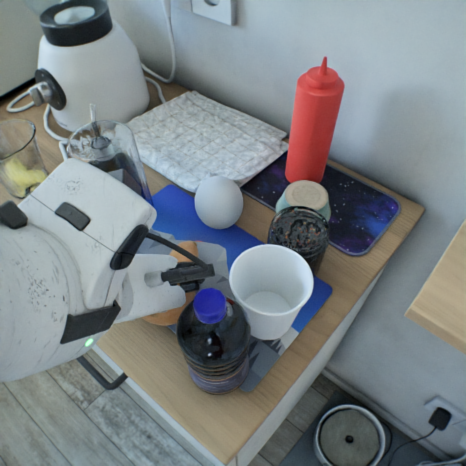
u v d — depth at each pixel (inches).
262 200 21.93
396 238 20.32
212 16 22.76
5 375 7.08
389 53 17.73
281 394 15.82
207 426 15.13
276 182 22.74
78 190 8.86
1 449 44.02
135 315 10.71
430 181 20.89
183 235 20.55
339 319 17.71
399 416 43.12
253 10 21.11
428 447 42.52
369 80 19.40
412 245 24.90
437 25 15.44
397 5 15.96
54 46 21.69
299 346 16.99
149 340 17.29
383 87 19.14
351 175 22.95
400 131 20.15
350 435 41.44
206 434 14.95
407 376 36.10
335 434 41.35
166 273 10.97
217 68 26.12
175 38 26.84
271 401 15.66
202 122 25.33
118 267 8.84
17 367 7.09
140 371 16.48
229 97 27.24
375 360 38.24
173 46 25.88
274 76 23.35
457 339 13.07
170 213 21.47
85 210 8.69
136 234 8.88
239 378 14.67
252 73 24.35
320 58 20.44
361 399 46.07
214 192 19.05
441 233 22.67
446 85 16.89
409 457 42.67
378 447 40.61
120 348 17.10
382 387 41.13
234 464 23.86
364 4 16.89
